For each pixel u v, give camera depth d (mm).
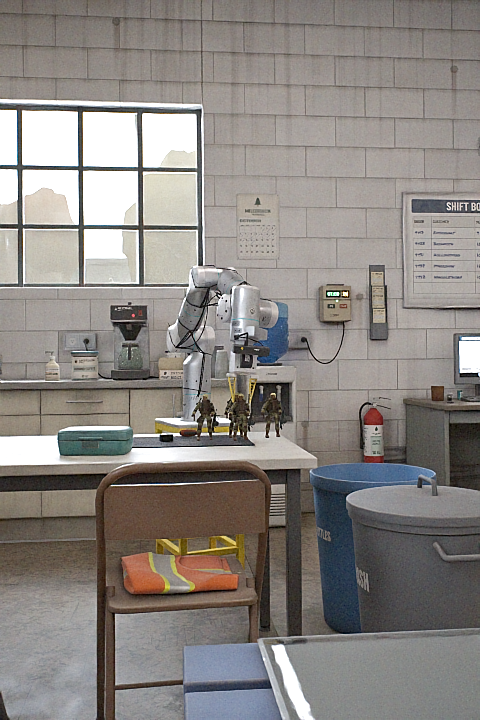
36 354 4514
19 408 3934
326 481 2590
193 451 2134
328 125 4704
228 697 929
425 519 1916
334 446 4699
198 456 2019
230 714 884
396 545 1970
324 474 2884
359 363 4718
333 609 2626
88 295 4547
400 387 4744
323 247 4697
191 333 2967
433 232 4754
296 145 4683
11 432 3929
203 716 880
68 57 4541
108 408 3981
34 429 3941
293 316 4676
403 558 1961
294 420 4268
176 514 1560
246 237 4645
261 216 4656
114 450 2056
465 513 1931
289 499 1998
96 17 4559
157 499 1557
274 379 4253
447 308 4778
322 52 4702
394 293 4743
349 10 4721
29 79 4517
